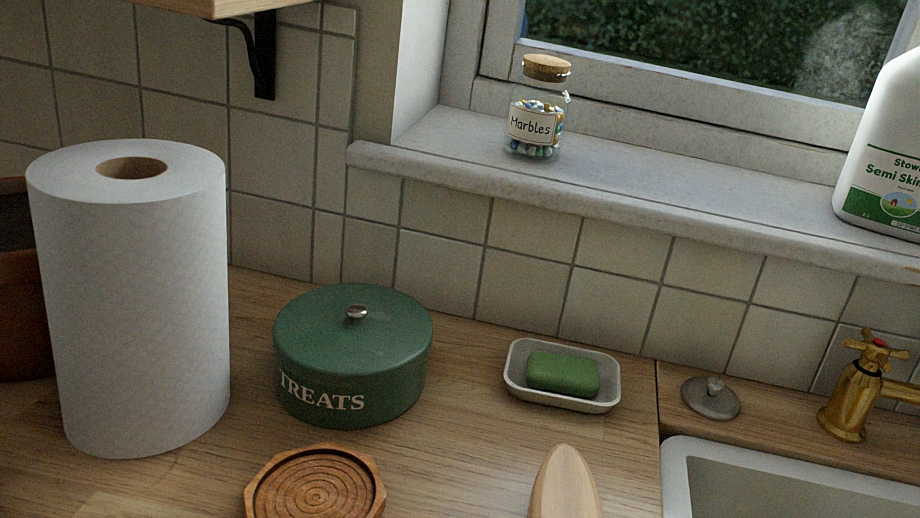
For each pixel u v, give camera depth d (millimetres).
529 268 734
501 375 688
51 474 486
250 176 729
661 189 732
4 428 515
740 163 861
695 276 716
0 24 692
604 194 685
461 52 845
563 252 722
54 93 719
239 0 483
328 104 686
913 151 687
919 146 684
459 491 540
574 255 725
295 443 554
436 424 605
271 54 665
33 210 436
